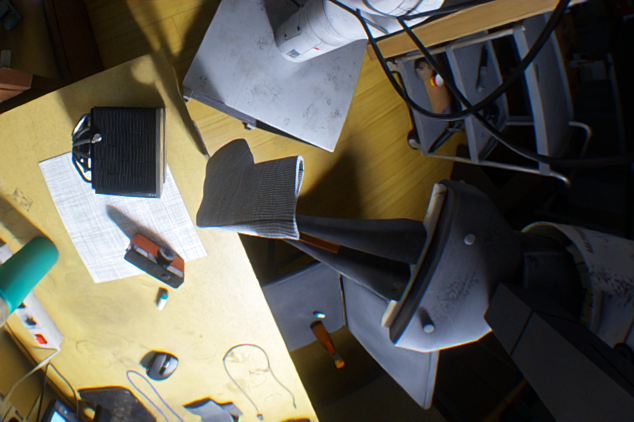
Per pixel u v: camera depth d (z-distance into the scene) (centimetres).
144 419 30.3
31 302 35.4
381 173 114.4
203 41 48.1
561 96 40.0
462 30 61.9
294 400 32.2
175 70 121.1
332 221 13.0
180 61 121.8
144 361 35.7
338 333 97.8
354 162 115.5
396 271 8.7
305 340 59.8
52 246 38.9
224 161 34.1
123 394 32.2
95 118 33.5
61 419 19.6
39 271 31.7
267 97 46.7
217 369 35.5
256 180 19.2
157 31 123.7
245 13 49.0
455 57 75.0
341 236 11.4
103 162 32.2
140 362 35.6
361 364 91.0
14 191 41.5
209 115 118.4
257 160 115.6
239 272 40.1
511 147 8.9
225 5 49.1
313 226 12.8
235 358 36.1
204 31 124.0
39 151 42.9
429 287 6.7
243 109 46.4
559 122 38.5
